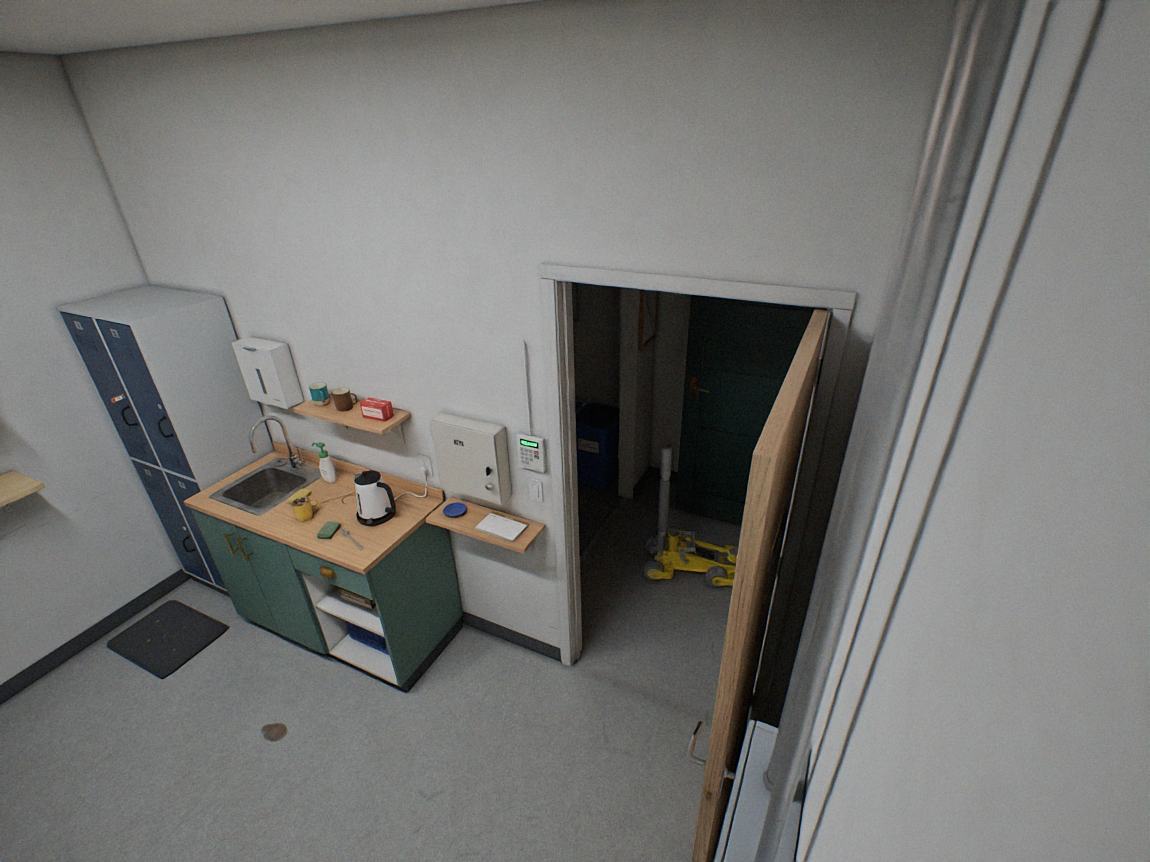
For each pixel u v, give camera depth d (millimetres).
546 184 1901
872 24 1364
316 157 2264
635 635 3237
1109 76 259
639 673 3018
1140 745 137
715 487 4020
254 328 2936
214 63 2271
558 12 1648
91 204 2861
